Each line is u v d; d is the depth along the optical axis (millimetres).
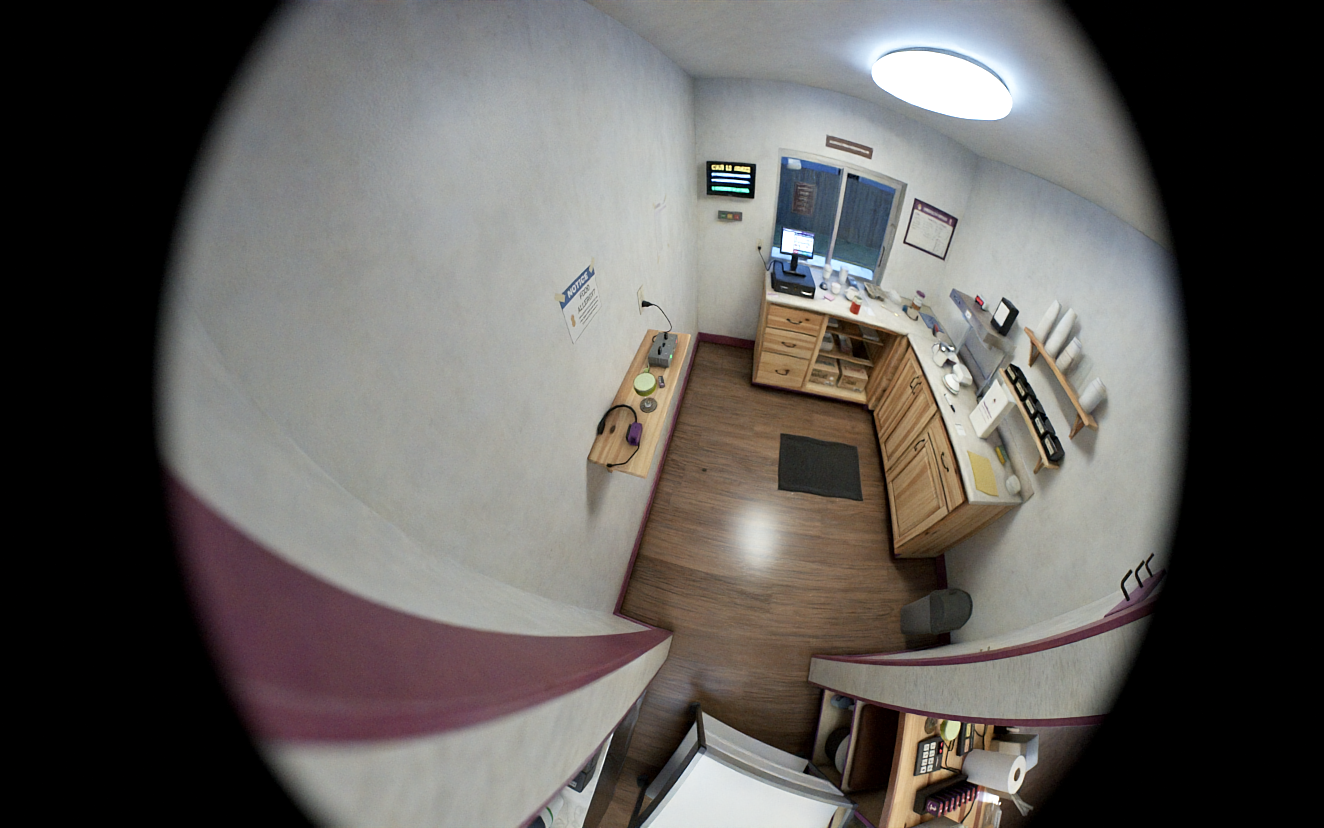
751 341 2923
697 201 2101
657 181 1174
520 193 447
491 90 274
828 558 1559
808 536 1687
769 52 755
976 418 987
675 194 1490
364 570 101
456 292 363
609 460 934
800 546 1651
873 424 2213
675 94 1138
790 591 1468
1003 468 787
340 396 178
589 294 811
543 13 265
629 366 1236
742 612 1428
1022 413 666
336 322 161
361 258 179
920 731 289
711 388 2648
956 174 1029
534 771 90
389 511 255
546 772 104
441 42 138
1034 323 625
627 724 704
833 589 1415
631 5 399
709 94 1446
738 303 2679
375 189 166
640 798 572
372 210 173
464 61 194
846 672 778
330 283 141
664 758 851
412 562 207
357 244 167
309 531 63
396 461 275
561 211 593
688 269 2145
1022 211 559
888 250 1783
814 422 2304
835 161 1513
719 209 2098
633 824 392
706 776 521
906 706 363
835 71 770
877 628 1158
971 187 1005
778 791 425
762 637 1307
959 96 280
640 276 1195
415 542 287
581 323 796
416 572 192
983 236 1003
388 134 148
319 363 142
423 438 330
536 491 671
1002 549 693
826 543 1630
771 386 2592
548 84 390
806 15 370
